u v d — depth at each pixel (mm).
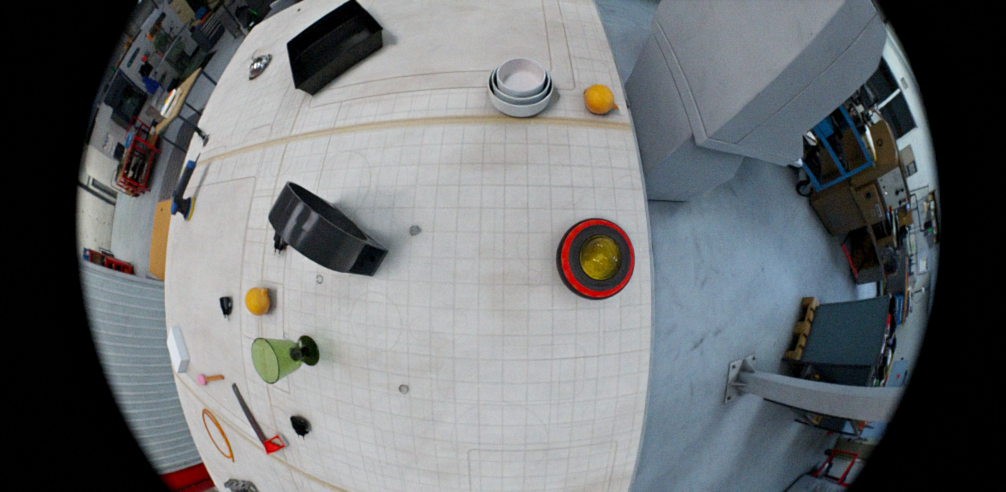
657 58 841
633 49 1714
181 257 509
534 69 577
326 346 485
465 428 453
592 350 496
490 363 489
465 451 438
